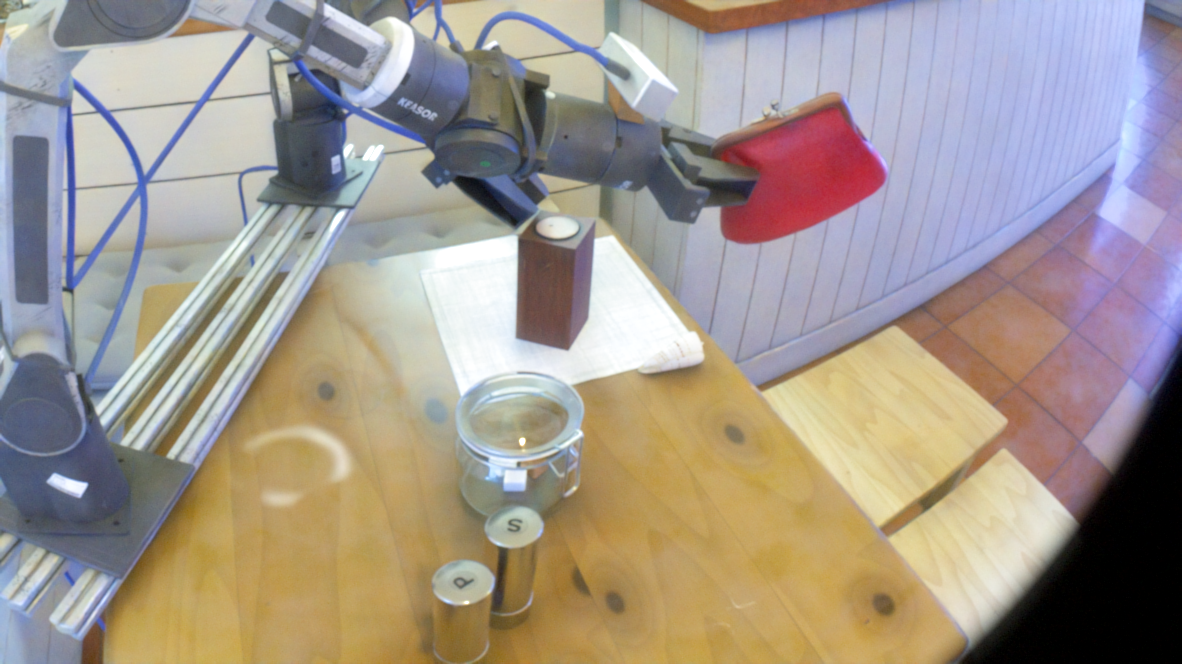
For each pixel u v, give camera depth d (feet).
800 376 2.891
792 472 1.411
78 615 1.154
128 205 1.828
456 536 1.470
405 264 2.717
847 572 1.019
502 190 2.070
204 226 4.729
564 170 1.658
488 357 2.141
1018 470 1.646
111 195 4.594
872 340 2.956
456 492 1.556
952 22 4.207
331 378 2.118
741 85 3.966
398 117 1.567
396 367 2.147
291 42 1.437
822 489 1.315
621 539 1.366
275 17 1.417
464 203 4.959
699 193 1.500
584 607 1.187
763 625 0.975
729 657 0.921
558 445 1.401
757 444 1.552
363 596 1.309
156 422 1.850
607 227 2.794
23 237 1.300
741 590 1.102
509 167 1.657
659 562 1.265
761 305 4.413
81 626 1.152
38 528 1.382
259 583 1.356
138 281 4.015
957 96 4.375
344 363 2.186
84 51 1.286
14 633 2.232
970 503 1.659
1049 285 4.230
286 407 1.997
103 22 1.228
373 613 1.256
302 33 1.442
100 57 4.398
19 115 1.261
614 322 2.212
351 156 3.617
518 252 2.130
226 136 4.617
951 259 4.828
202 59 4.491
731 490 1.423
